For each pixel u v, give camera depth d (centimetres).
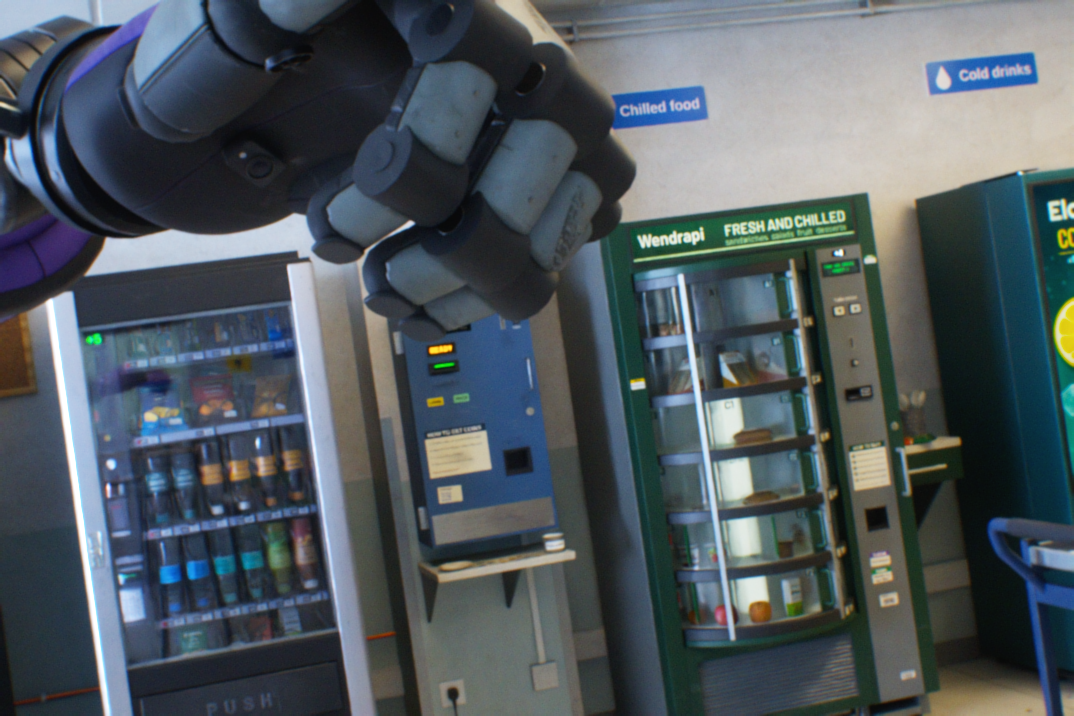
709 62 580.3
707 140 578.8
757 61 584.9
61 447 519.0
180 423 456.5
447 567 482.7
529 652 515.6
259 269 442.2
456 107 45.1
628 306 488.9
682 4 578.6
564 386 561.7
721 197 579.2
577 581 559.8
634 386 488.2
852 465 505.0
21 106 62.3
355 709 443.1
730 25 576.2
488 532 487.3
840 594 489.4
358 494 542.2
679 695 487.7
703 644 484.8
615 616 536.9
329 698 440.5
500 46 45.4
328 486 443.9
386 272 48.0
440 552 509.8
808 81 589.6
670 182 574.6
